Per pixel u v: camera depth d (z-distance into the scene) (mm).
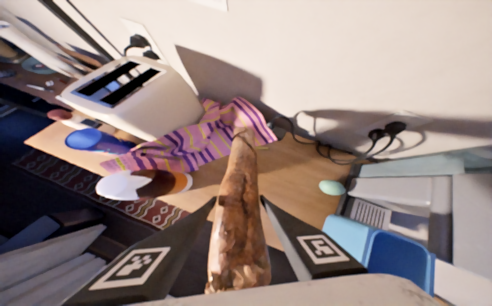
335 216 227
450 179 194
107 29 339
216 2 195
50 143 370
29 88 542
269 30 206
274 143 427
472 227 152
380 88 226
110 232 1011
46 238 771
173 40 294
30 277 717
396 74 199
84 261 887
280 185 377
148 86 242
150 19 265
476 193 164
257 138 424
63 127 391
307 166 406
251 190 136
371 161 461
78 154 365
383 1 141
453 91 192
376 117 287
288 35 203
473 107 202
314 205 364
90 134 289
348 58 202
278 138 405
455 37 146
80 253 928
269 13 186
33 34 523
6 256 599
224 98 446
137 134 283
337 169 411
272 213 92
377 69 202
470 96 191
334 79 242
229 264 84
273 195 365
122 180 181
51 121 1309
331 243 57
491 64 154
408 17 145
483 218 149
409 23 148
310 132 448
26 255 641
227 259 86
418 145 320
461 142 268
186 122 360
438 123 247
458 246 152
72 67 551
